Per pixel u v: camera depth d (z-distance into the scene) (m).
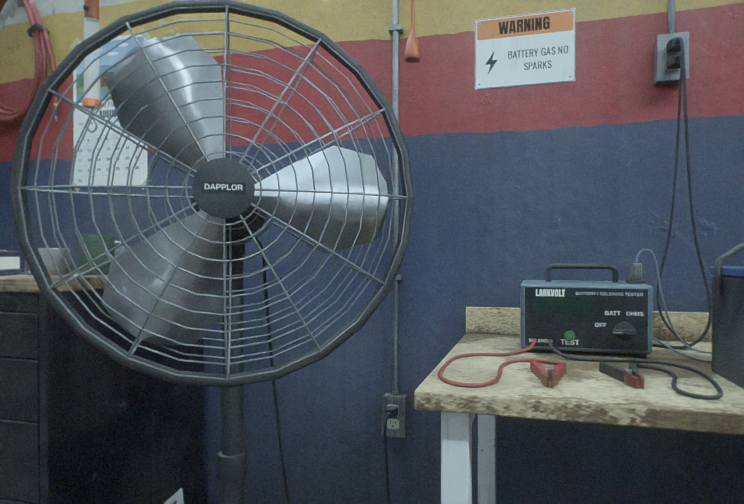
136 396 1.392
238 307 1.081
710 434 1.332
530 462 1.449
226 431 1.074
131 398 1.375
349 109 1.585
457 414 0.849
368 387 1.572
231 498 1.074
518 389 0.846
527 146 1.449
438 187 1.514
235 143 1.688
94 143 1.833
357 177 1.027
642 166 1.372
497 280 1.471
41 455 1.141
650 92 1.367
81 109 0.945
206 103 0.941
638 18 1.374
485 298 1.480
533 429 1.447
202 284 0.971
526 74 1.447
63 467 1.177
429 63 1.520
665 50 1.312
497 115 1.470
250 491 1.678
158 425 1.473
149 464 1.439
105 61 1.820
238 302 1.081
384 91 1.556
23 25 1.917
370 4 1.567
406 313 1.540
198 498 1.648
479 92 1.483
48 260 1.301
